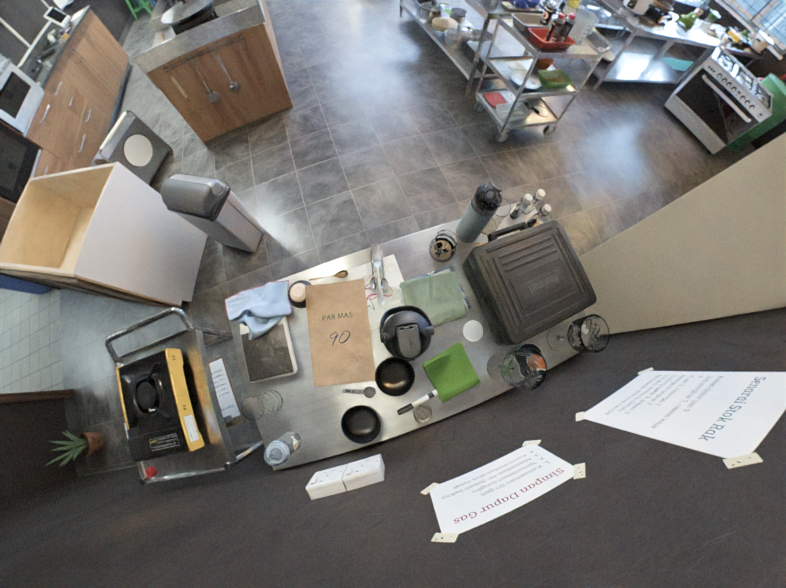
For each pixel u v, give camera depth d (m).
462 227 0.838
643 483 0.208
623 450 0.280
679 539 0.128
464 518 0.299
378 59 2.244
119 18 2.519
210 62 1.391
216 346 1.109
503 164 1.935
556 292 0.749
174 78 1.341
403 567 0.240
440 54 2.282
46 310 1.620
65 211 1.213
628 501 0.198
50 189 1.057
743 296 0.380
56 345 1.549
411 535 0.299
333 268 0.889
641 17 1.547
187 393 0.740
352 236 1.776
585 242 1.794
